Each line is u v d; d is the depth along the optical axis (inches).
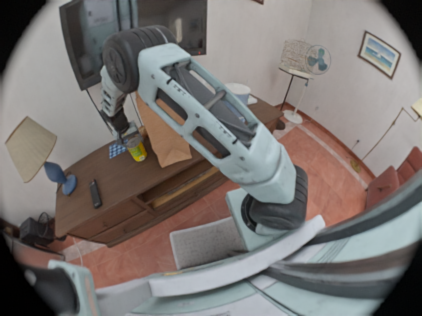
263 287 5.22
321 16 29.82
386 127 28.87
